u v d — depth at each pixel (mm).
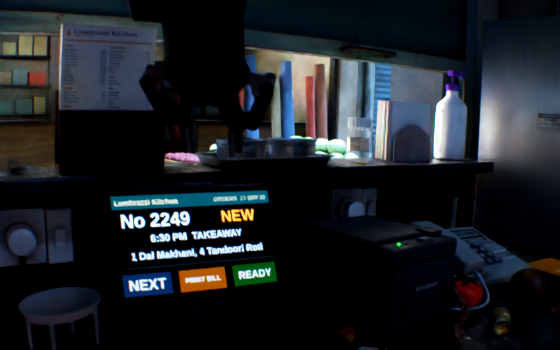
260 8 1113
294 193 1029
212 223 714
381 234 748
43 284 779
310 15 1187
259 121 528
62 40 724
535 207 1127
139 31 783
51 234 747
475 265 865
